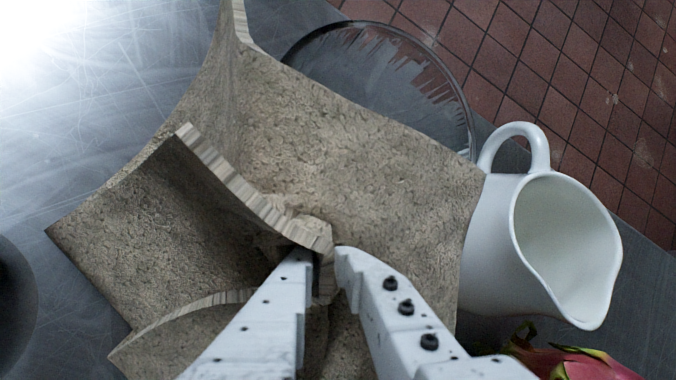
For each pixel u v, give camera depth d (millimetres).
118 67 202
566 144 1596
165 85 209
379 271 114
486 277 191
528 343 247
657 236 1712
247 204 103
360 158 127
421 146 136
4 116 183
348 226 129
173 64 212
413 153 135
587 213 208
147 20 210
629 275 314
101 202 159
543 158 199
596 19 1754
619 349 300
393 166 133
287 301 99
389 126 130
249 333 88
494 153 233
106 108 198
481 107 1462
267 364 80
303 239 110
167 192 147
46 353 177
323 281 123
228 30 154
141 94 204
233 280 152
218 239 147
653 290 321
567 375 215
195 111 182
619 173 1680
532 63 1583
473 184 151
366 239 132
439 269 150
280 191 128
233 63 134
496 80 1505
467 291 204
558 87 1617
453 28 1463
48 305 179
